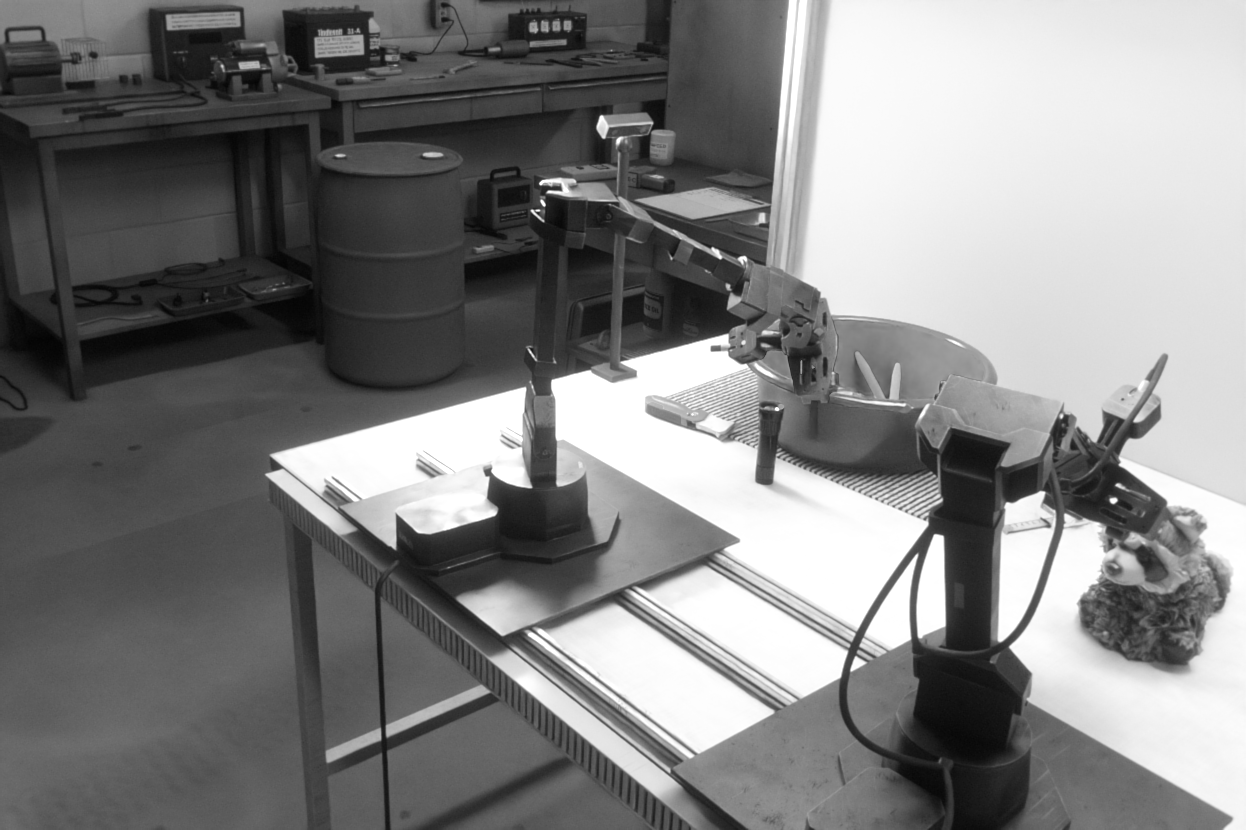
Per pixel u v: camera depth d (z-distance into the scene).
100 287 4.297
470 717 2.537
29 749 2.380
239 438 3.708
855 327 2.101
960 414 0.931
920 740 1.118
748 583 1.549
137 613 2.828
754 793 1.164
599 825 2.264
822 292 2.380
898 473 1.869
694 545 1.594
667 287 3.548
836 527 1.711
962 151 2.067
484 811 2.284
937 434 0.916
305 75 4.394
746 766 1.200
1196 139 1.762
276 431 3.765
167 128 3.818
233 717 2.501
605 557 1.557
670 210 3.014
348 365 4.079
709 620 1.483
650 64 5.041
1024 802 1.144
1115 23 1.814
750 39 3.304
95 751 2.385
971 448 0.919
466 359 4.386
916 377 2.079
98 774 2.325
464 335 4.273
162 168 4.487
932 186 2.129
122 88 4.054
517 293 5.094
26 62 3.787
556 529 1.571
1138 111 1.818
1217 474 1.852
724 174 3.427
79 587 2.916
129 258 4.512
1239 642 1.485
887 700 1.307
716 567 1.589
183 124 3.848
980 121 2.027
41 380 4.047
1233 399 1.807
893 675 1.349
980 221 2.072
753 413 2.055
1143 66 1.797
